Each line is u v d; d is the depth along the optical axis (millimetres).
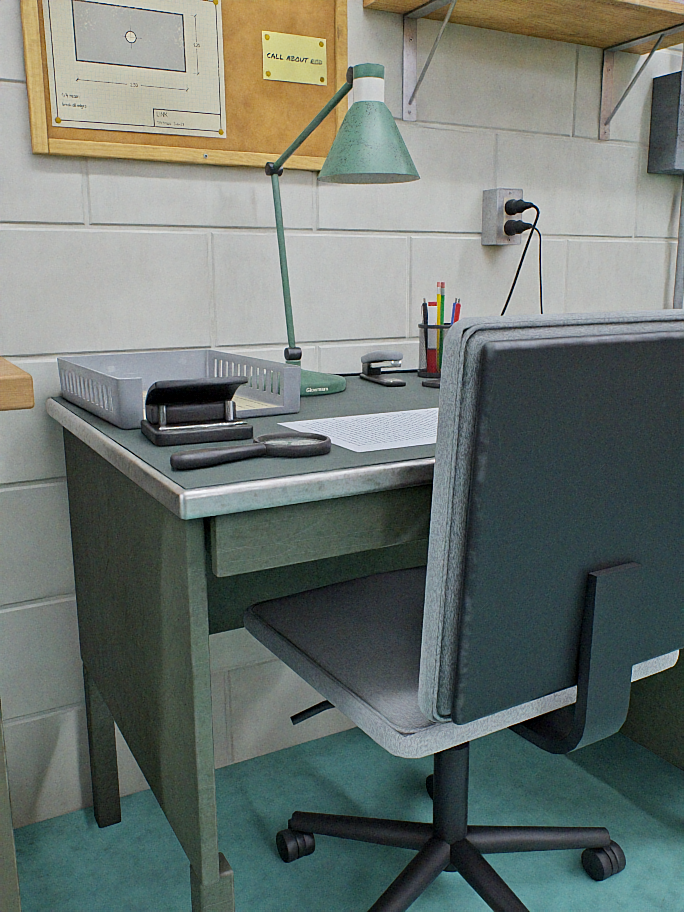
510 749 1674
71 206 1302
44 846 1397
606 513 883
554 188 1753
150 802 1513
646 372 857
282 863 1352
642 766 1613
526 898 1273
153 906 1262
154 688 975
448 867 1228
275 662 1632
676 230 1949
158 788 1011
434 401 1251
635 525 914
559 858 1360
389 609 1190
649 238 1917
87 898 1279
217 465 832
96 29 1259
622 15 1523
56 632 1412
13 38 1222
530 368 772
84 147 1275
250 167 1429
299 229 1496
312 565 1584
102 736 1409
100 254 1335
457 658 838
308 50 1425
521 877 1317
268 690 1636
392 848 1386
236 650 1585
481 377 757
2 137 1238
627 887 1294
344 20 1439
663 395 880
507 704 882
